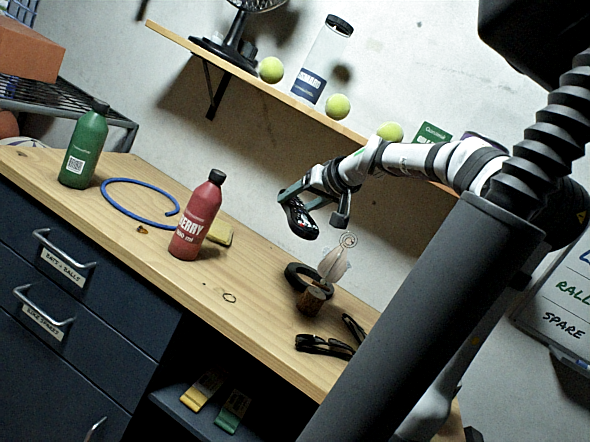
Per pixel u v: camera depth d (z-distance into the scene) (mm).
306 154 1127
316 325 852
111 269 782
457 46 970
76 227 780
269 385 1019
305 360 710
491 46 248
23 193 829
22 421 928
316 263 1161
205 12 1165
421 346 229
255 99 1153
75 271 812
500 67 948
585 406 988
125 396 815
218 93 1178
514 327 1016
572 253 938
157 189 1095
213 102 1166
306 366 695
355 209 1104
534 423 1032
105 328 807
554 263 950
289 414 961
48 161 924
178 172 1267
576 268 940
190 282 754
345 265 864
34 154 920
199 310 715
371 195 1085
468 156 370
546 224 285
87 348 831
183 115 1234
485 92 965
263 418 907
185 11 1185
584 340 955
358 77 1054
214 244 968
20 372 907
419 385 237
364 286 1125
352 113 1071
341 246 855
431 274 228
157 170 1266
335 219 613
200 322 874
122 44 1269
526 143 214
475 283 215
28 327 878
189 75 1209
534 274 985
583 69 200
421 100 1012
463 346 314
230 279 846
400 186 1057
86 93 1302
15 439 944
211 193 776
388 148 510
